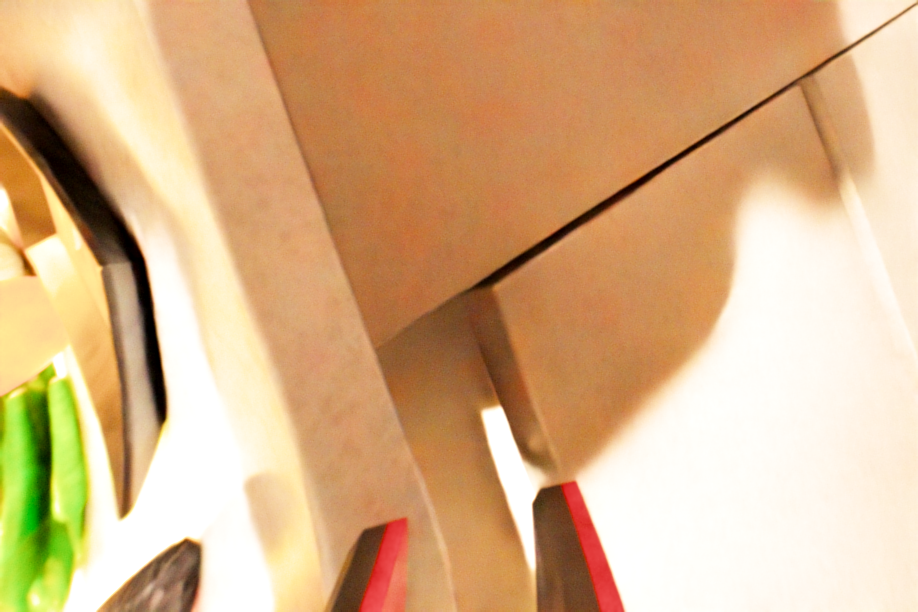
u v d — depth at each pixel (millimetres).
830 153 379
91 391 208
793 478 230
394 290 133
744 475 207
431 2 164
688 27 270
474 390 190
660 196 217
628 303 188
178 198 114
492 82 172
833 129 375
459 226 150
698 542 181
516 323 155
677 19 265
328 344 107
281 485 109
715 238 236
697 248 225
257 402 109
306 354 103
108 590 307
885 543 266
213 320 119
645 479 172
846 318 308
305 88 131
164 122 107
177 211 118
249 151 106
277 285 103
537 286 163
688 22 271
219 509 152
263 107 110
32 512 373
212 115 103
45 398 391
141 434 173
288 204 109
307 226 110
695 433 194
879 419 303
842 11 461
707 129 257
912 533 287
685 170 235
